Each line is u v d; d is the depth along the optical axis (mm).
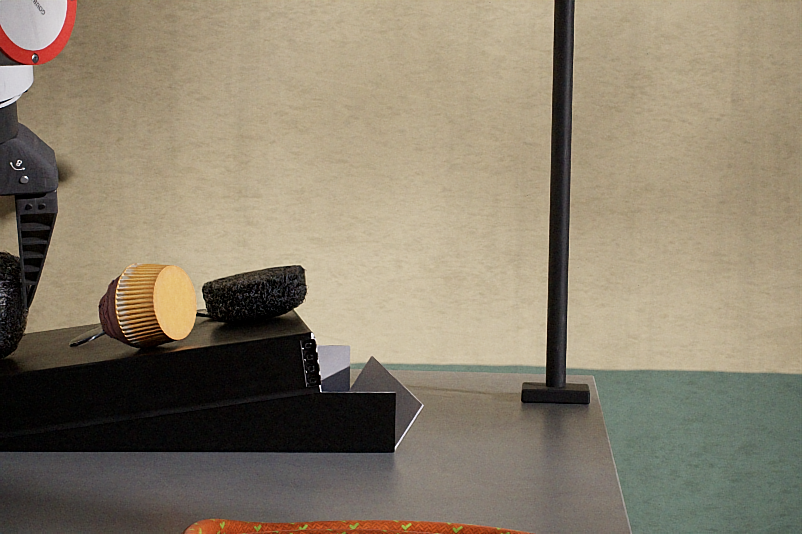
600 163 1985
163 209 2014
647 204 1984
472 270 1997
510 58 1986
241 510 1050
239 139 2006
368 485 1145
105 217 2018
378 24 1993
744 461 1989
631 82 1979
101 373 1256
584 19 1980
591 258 1990
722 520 1993
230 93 2005
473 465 1236
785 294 1979
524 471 1214
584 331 1993
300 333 1273
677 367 1989
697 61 1975
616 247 1988
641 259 1986
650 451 1994
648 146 1981
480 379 1785
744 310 1982
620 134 1982
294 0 1997
